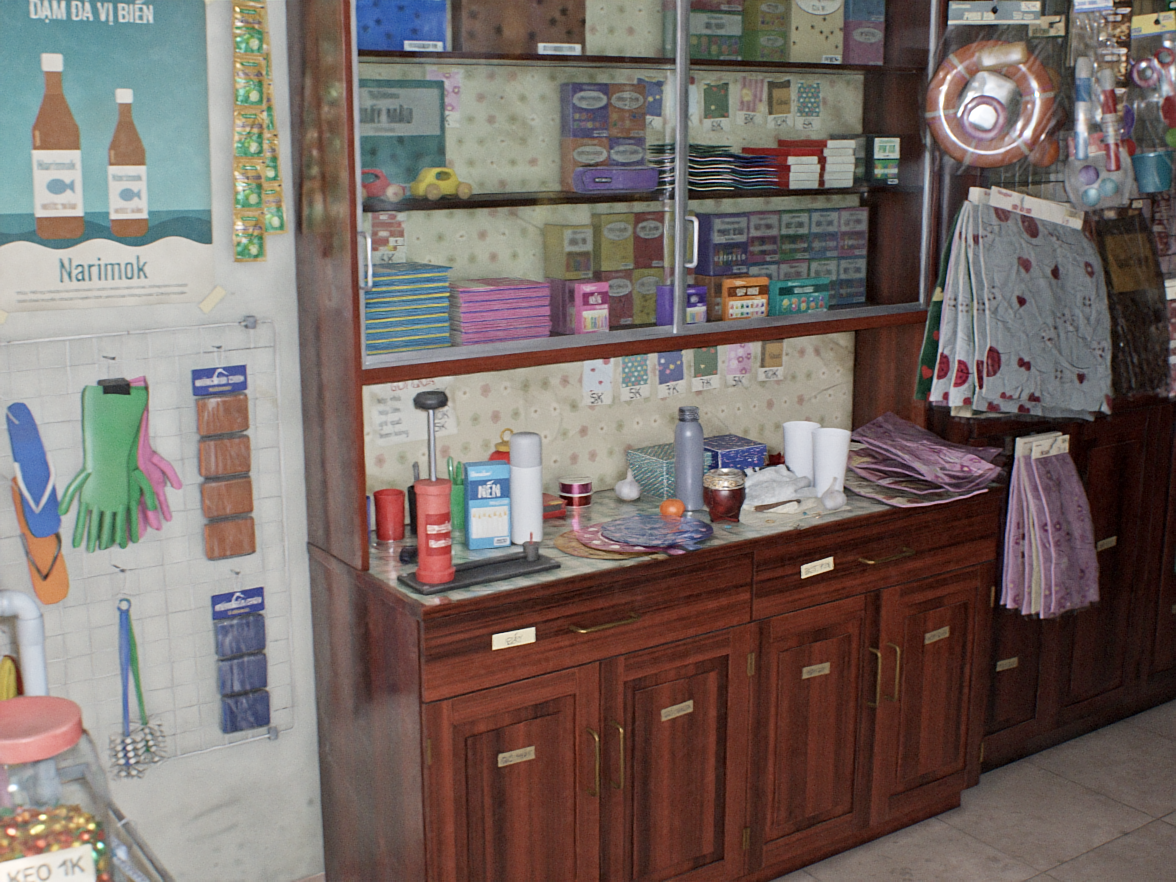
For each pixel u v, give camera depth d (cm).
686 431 312.0
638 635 283.5
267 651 293.7
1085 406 334.6
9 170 248.5
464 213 300.0
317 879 309.4
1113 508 384.1
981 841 344.1
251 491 279.2
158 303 267.9
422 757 261.9
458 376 306.3
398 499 292.0
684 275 306.9
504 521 288.2
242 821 297.3
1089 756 390.0
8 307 252.7
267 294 280.0
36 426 253.3
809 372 364.0
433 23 277.1
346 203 258.8
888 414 348.6
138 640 277.5
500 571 269.7
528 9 289.5
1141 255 358.1
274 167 274.8
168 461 270.0
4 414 255.7
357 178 260.4
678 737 294.8
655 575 283.2
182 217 267.6
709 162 312.5
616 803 288.2
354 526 273.3
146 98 259.7
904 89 346.1
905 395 358.6
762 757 309.6
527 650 268.8
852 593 316.3
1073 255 337.6
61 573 260.9
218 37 265.3
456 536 296.7
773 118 342.5
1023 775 379.1
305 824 305.9
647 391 335.7
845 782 327.5
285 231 278.0
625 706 285.9
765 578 300.4
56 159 252.7
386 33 271.4
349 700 286.0
